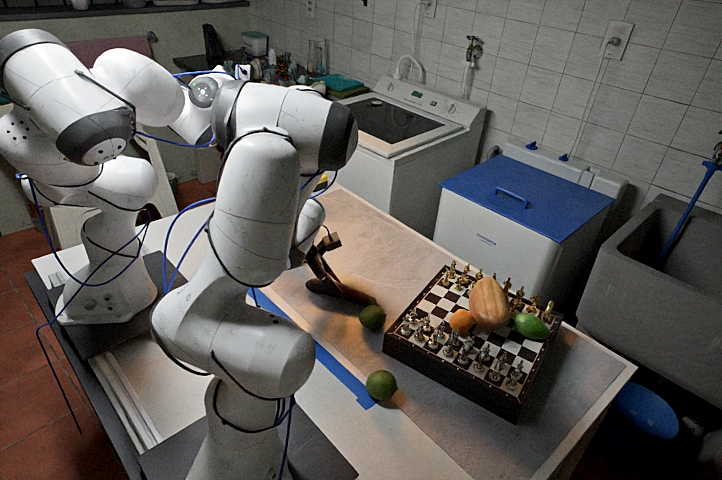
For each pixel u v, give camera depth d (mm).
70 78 717
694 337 1358
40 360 2064
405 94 2286
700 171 1686
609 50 1740
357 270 1441
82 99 716
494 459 970
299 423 967
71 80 717
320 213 1068
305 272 1417
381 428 1010
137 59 784
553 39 1869
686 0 1548
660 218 1722
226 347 642
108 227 1054
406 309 1214
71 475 1678
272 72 2838
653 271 1380
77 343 1101
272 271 642
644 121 1750
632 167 1834
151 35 2806
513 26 1962
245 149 603
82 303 1143
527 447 997
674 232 1680
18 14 2358
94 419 1852
